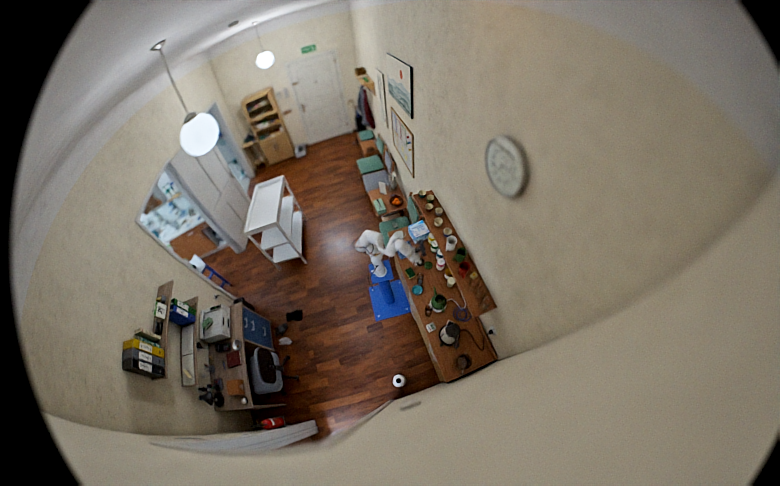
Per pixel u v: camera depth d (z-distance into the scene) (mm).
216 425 1355
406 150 2450
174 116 1617
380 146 3482
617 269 553
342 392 2341
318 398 2280
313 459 383
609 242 566
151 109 1134
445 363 1742
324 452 449
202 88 2209
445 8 802
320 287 3057
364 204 3853
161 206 2396
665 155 301
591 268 667
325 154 4710
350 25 3045
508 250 1195
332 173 4329
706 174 203
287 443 1413
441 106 1348
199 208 2330
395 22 1407
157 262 1352
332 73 3795
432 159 1840
